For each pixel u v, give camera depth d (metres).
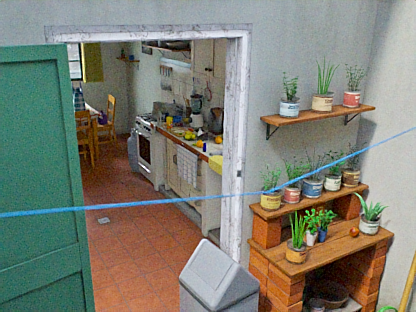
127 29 1.791
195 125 4.519
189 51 4.831
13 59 1.513
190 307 2.341
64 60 1.639
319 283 2.990
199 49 4.041
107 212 4.472
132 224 4.224
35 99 1.617
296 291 2.371
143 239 3.947
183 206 4.473
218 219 4.010
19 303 1.824
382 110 2.649
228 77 2.293
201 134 4.015
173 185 4.687
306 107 2.518
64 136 1.742
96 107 6.930
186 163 3.938
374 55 2.633
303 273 2.345
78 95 5.638
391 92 2.570
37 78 1.599
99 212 4.471
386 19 2.516
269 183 2.565
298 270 2.298
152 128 4.709
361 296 2.867
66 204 1.840
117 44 6.773
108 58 6.770
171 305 3.062
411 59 2.417
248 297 2.295
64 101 1.687
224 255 2.251
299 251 2.315
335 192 2.698
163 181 5.012
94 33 1.724
